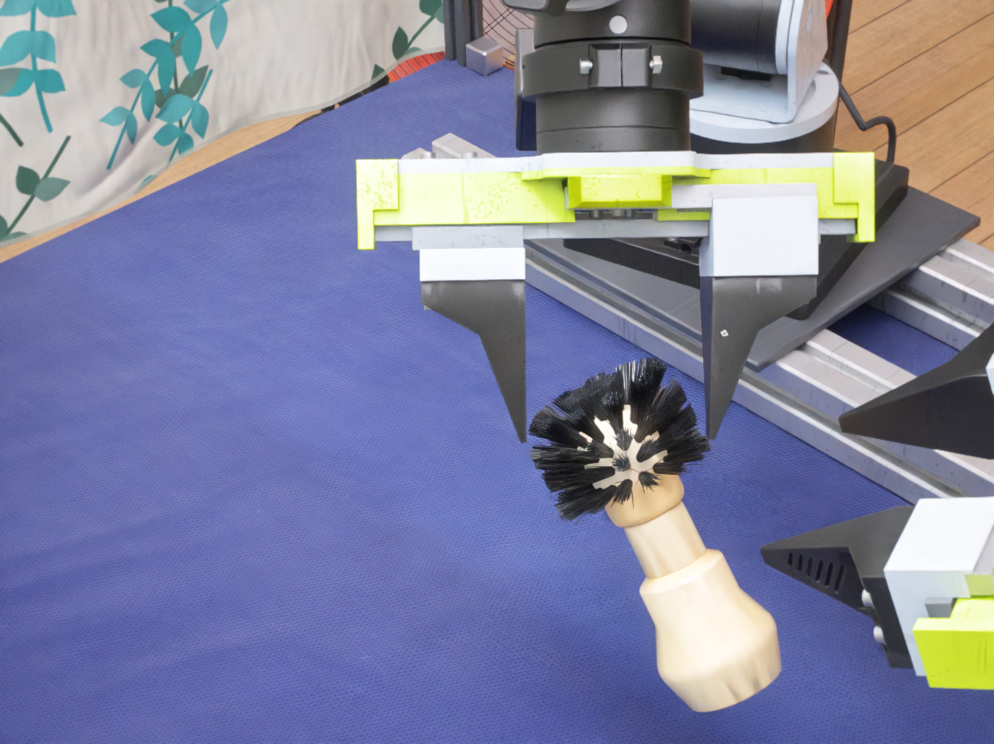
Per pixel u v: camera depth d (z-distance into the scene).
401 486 0.905
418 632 0.826
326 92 1.202
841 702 0.787
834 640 0.816
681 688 0.674
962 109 2.842
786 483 0.900
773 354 0.907
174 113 1.139
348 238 1.083
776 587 0.843
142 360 0.992
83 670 0.812
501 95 1.215
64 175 1.084
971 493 0.851
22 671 0.813
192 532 0.882
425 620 0.832
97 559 0.869
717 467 0.911
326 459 0.923
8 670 0.813
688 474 0.907
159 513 0.894
